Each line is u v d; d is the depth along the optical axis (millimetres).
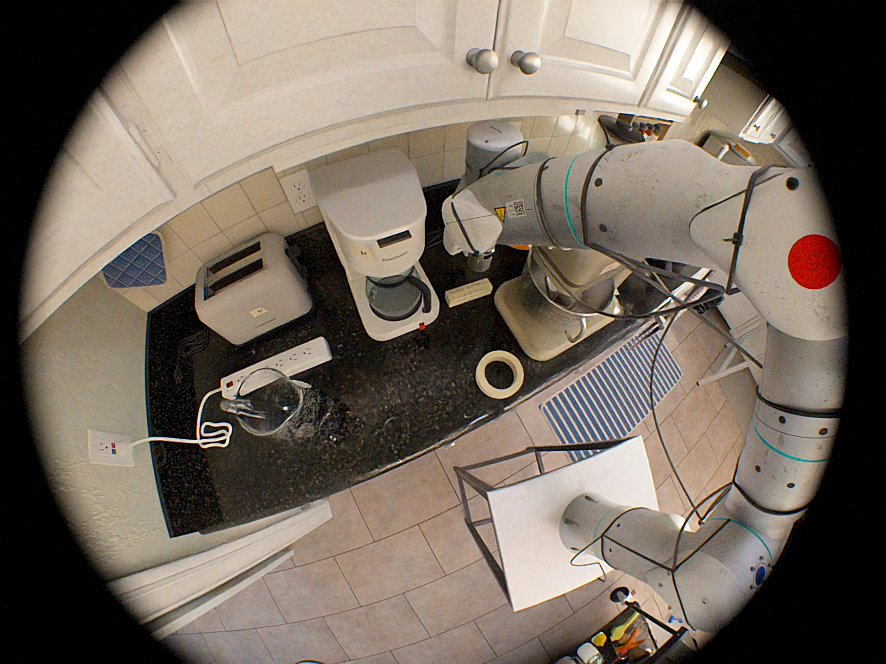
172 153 163
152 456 410
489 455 1375
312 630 903
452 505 1264
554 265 425
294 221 639
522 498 528
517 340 646
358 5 133
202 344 631
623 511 375
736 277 108
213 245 555
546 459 1361
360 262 436
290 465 526
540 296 506
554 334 630
